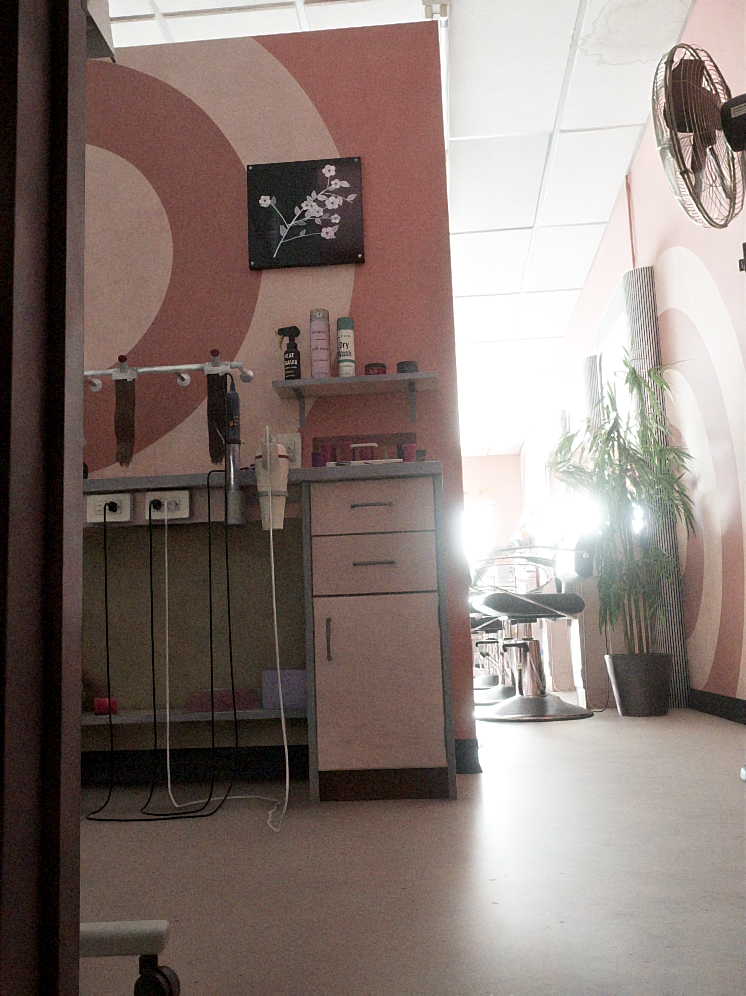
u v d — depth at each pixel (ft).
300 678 8.758
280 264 10.156
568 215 20.292
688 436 15.130
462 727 9.378
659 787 8.031
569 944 4.088
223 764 9.497
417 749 7.883
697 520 14.845
